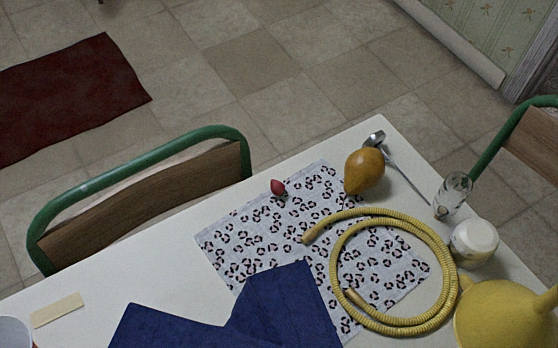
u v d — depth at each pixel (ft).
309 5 7.372
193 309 2.323
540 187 5.713
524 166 5.869
